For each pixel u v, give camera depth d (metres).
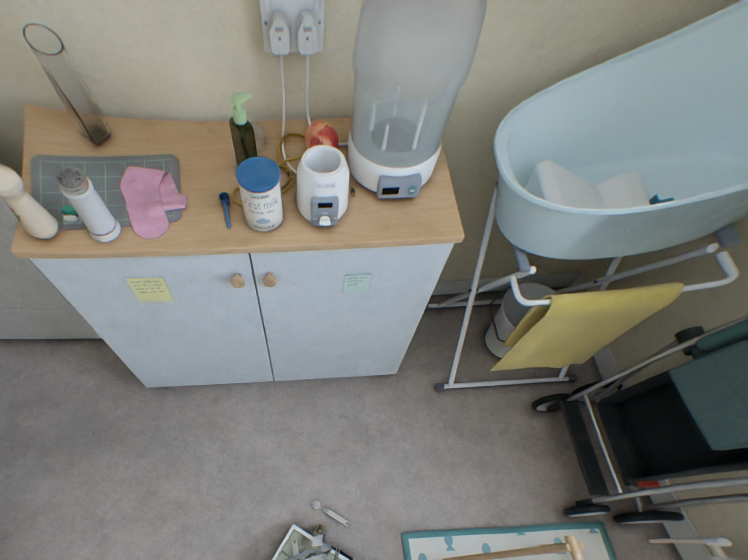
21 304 1.677
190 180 1.117
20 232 1.038
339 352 1.581
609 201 1.259
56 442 1.737
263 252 1.057
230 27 1.058
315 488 1.678
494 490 1.688
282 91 1.120
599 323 1.308
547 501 1.675
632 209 1.000
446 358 1.912
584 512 1.535
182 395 1.824
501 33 1.129
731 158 1.305
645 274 1.669
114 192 1.091
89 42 1.093
